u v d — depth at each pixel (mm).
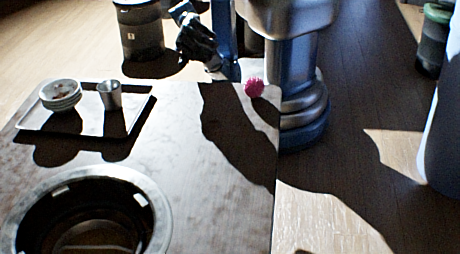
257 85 1215
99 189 1035
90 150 1090
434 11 2481
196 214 911
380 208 1834
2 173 1024
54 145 1110
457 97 1631
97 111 1223
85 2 3998
